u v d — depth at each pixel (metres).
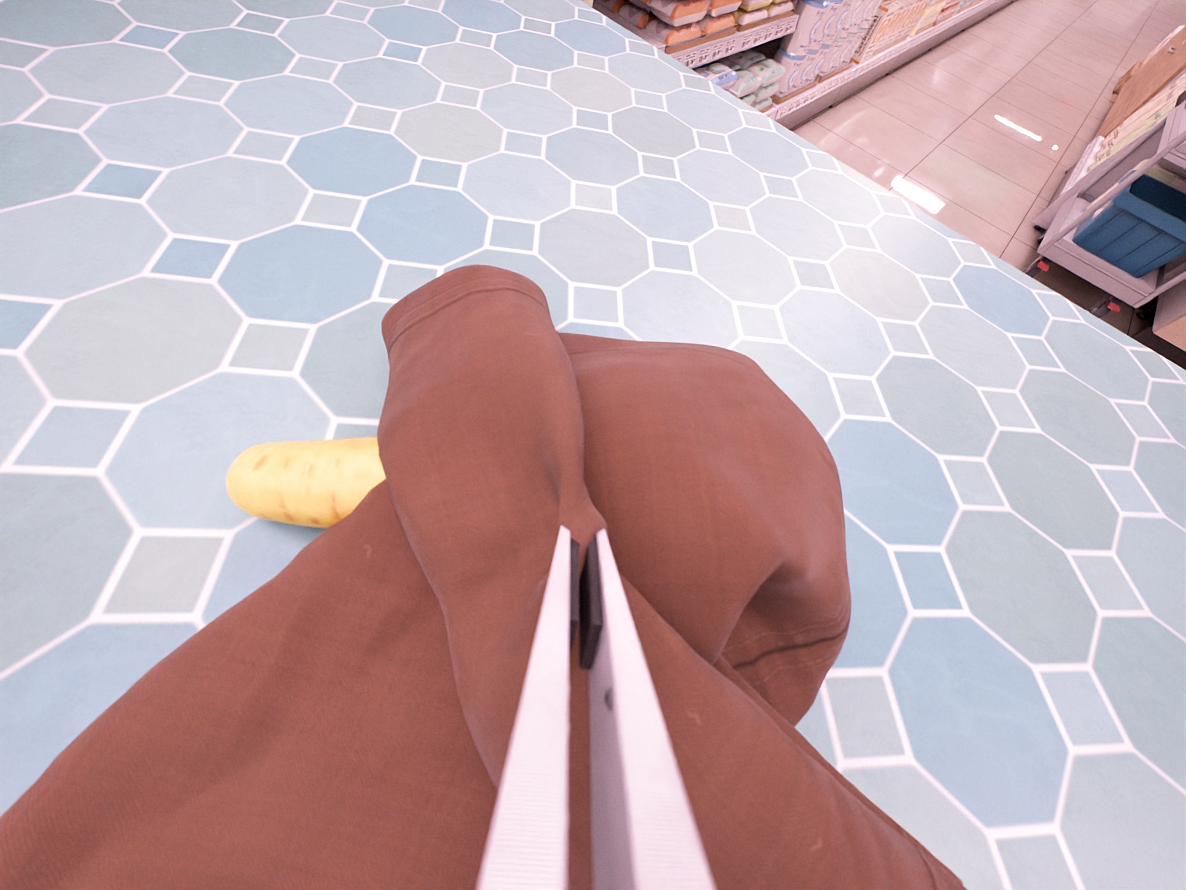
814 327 0.211
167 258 0.166
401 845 0.095
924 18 2.628
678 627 0.097
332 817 0.093
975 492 0.178
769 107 1.849
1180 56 2.344
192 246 0.171
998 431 0.198
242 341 0.155
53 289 0.152
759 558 0.091
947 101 2.803
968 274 0.258
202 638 0.094
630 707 0.051
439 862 0.095
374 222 0.195
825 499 0.123
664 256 0.218
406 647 0.103
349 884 0.092
